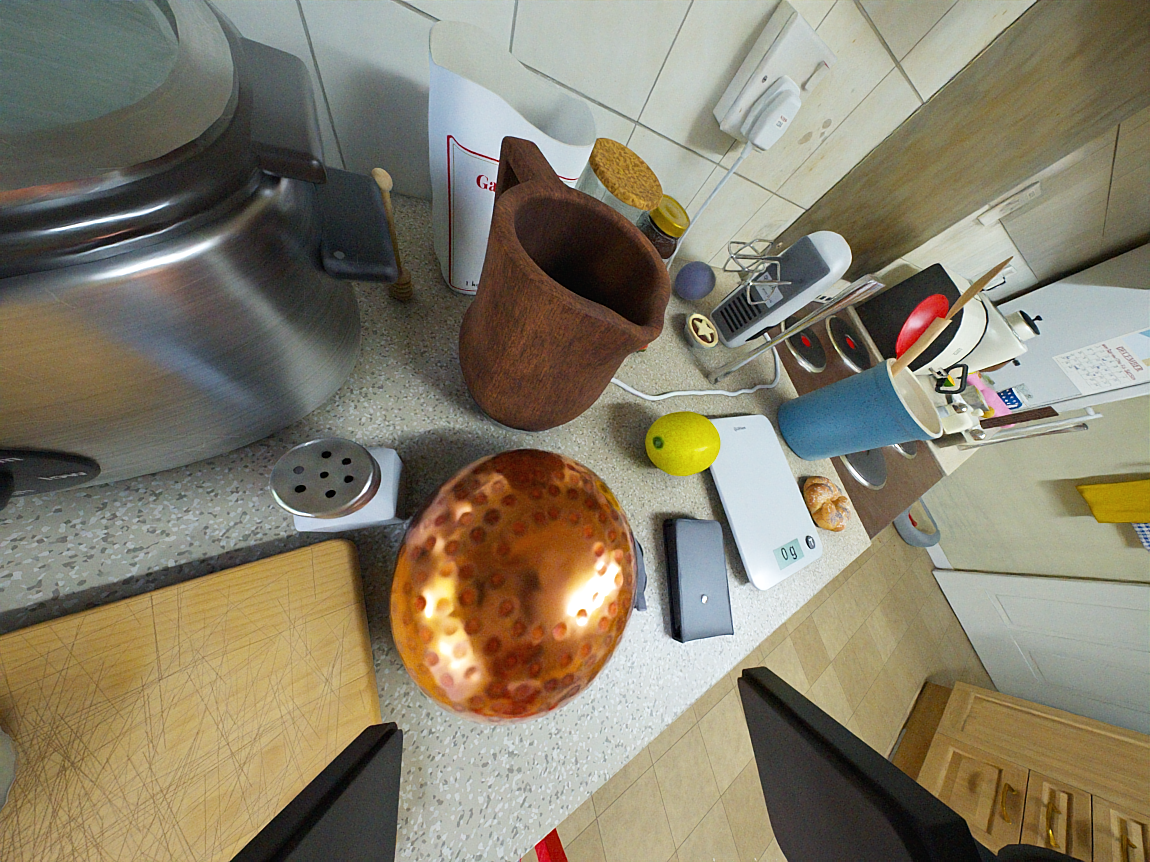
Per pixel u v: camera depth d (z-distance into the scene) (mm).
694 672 277
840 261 357
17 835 115
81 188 79
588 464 305
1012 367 1448
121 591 155
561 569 163
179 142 91
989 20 321
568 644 155
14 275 77
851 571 1919
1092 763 1231
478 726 198
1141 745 1247
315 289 154
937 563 2433
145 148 86
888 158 456
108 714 132
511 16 230
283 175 116
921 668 1885
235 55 114
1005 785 1208
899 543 2318
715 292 555
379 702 182
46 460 118
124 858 122
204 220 99
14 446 109
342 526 166
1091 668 1834
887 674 1724
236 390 145
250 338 133
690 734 1121
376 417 235
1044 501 1970
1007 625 2096
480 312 170
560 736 215
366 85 244
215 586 158
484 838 181
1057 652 1935
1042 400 1389
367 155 286
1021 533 2066
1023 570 2079
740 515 351
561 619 155
